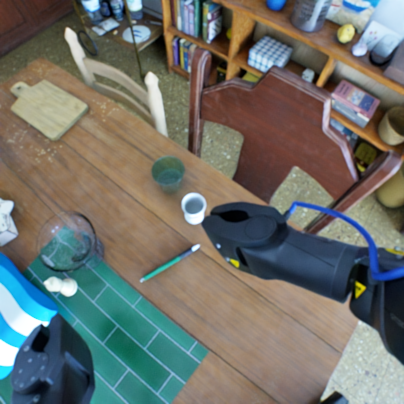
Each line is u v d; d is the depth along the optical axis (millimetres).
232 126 612
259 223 324
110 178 631
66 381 278
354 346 1136
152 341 491
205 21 1305
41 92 728
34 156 655
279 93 467
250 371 472
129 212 598
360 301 236
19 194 612
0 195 610
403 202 1316
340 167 503
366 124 1203
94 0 1519
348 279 243
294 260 282
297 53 1320
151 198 612
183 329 503
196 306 521
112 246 567
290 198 1434
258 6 1082
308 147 519
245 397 454
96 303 517
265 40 1298
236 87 518
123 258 557
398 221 1386
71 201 607
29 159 652
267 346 491
